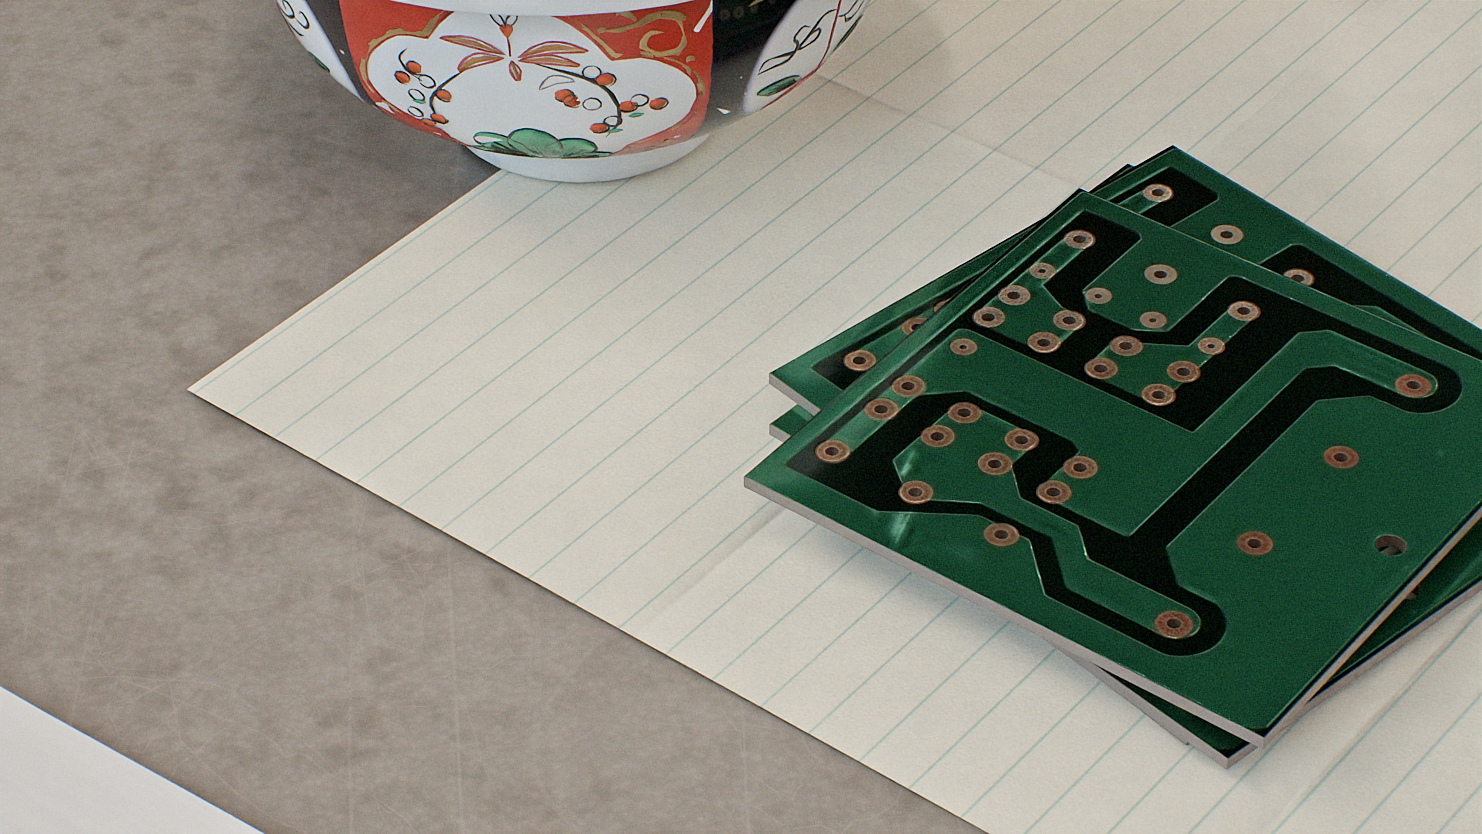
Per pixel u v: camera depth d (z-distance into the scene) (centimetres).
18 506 49.5
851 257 53.5
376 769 45.5
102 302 53.0
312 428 50.6
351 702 46.4
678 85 50.9
